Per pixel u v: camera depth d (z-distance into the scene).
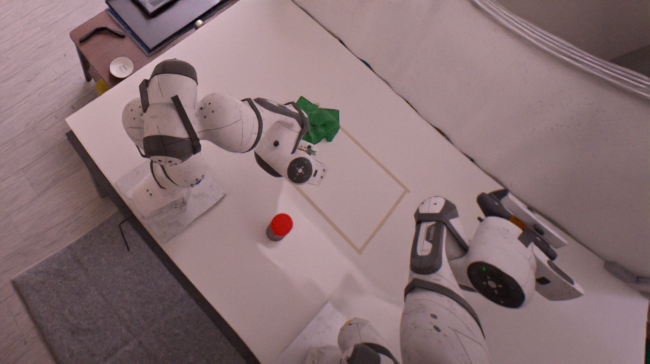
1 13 3.081
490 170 1.398
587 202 1.200
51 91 2.665
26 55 2.841
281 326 1.130
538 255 0.750
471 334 0.591
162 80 0.929
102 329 1.735
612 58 1.344
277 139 1.117
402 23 1.536
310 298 1.182
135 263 1.975
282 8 2.017
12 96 2.634
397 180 1.432
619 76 0.965
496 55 1.212
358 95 1.698
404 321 0.620
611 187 1.134
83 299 1.834
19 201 2.185
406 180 1.427
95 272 1.936
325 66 1.801
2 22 3.026
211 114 0.897
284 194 1.445
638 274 1.207
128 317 1.779
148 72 1.804
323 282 1.213
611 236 1.205
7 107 2.581
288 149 1.113
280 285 1.221
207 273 1.267
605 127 1.069
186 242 1.345
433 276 0.664
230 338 1.117
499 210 0.848
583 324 1.147
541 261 0.744
